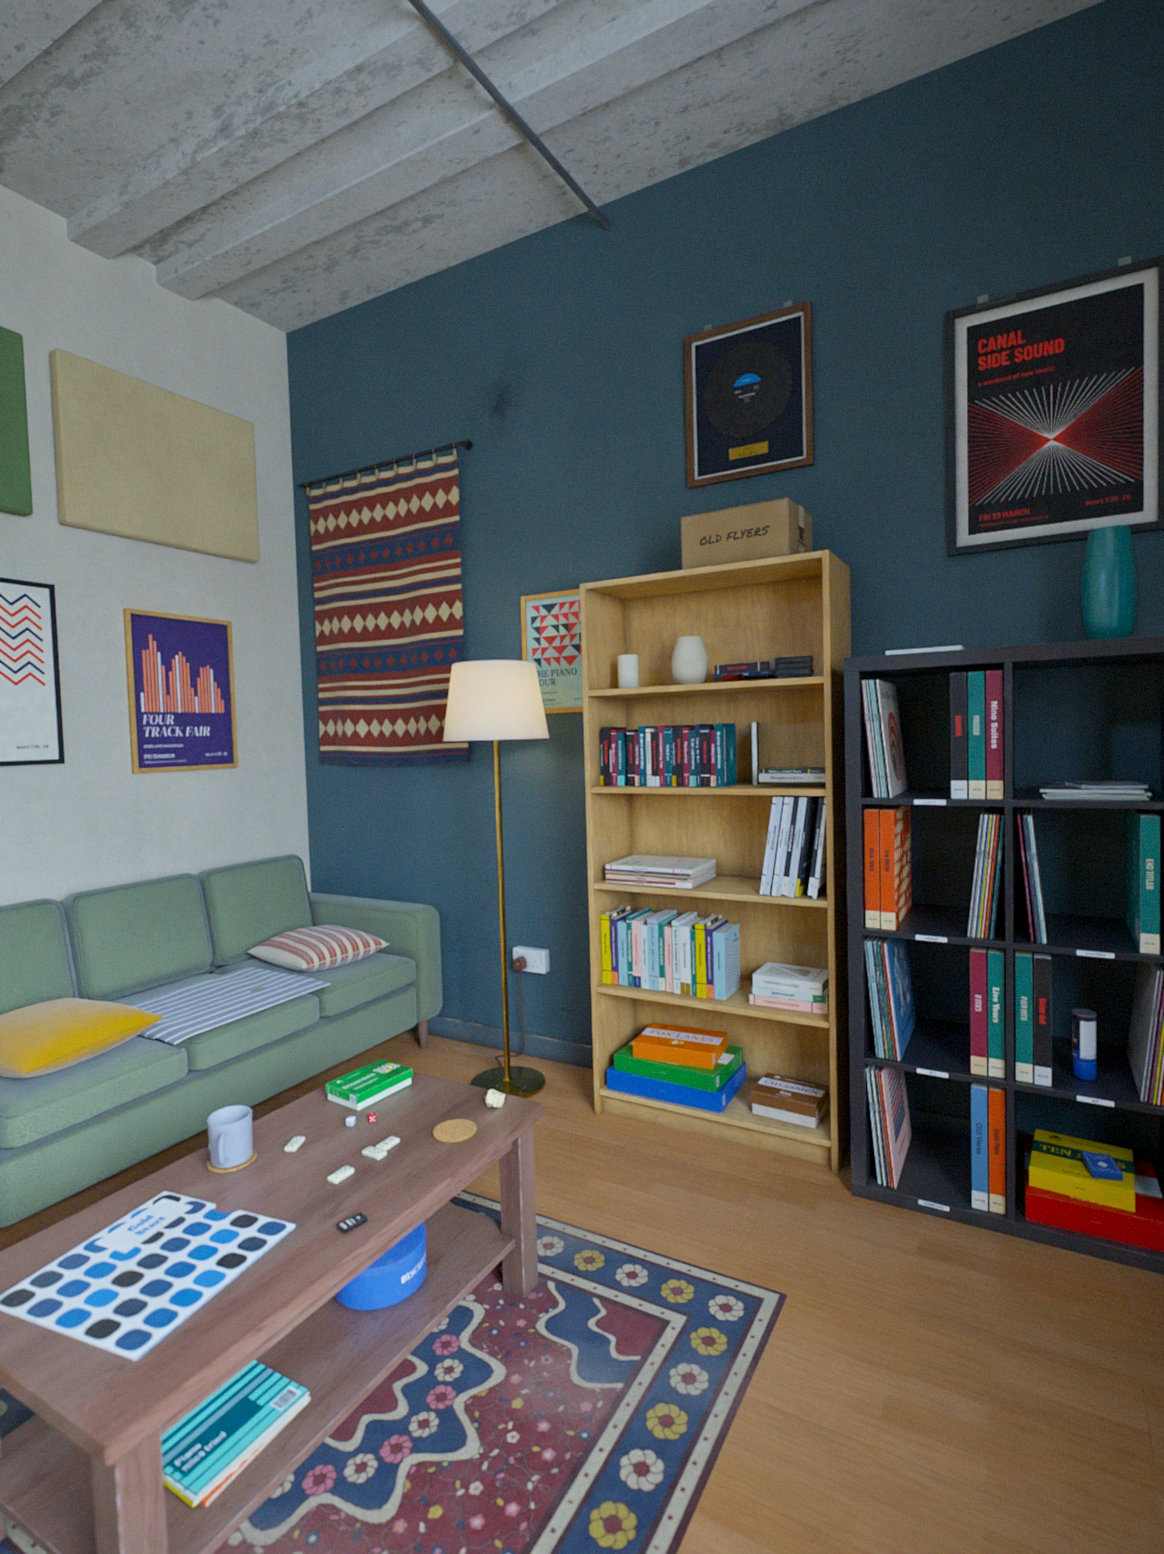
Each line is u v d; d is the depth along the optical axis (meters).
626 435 2.821
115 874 2.958
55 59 2.163
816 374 2.486
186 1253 1.319
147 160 2.545
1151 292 2.049
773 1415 1.474
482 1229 1.832
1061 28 2.125
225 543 3.288
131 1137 2.155
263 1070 2.525
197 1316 1.179
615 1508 1.300
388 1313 1.572
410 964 3.082
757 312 2.568
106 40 2.109
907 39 2.176
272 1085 2.555
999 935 2.005
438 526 3.216
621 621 2.805
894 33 2.156
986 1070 1.995
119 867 2.971
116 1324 1.161
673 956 2.543
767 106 2.397
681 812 2.762
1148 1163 2.082
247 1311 1.187
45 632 2.741
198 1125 2.328
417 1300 1.606
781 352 2.522
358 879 3.596
